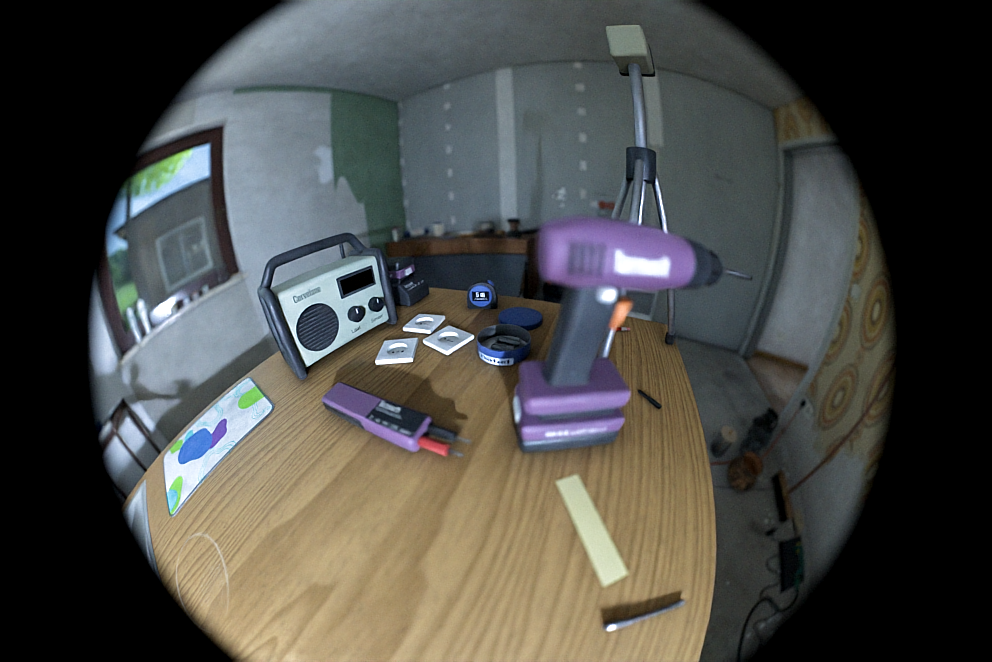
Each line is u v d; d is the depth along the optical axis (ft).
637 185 0.889
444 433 0.861
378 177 6.283
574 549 0.528
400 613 0.361
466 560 0.522
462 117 5.284
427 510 0.657
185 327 2.288
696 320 5.654
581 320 0.625
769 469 2.159
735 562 1.260
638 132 0.786
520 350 1.278
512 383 1.178
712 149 3.078
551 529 0.593
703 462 0.676
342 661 0.170
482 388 1.155
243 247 3.302
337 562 0.456
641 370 1.203
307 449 0.813
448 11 1.426
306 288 1.121
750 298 4.417
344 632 0.262
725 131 2.532
